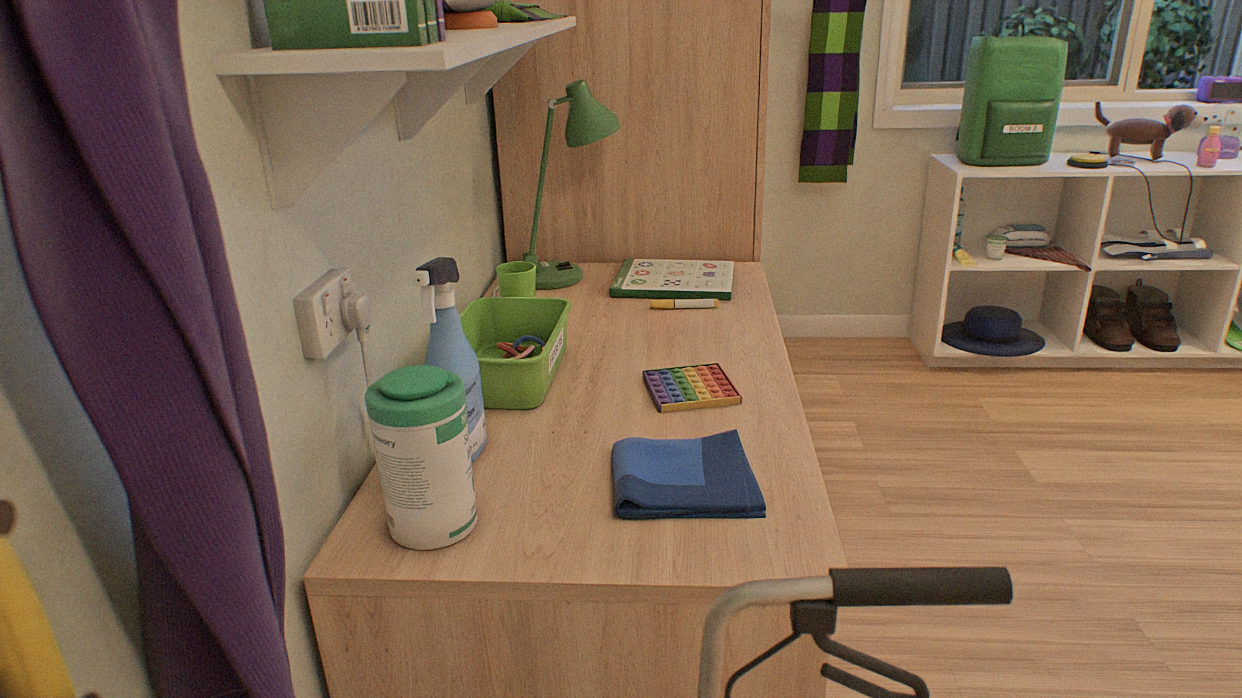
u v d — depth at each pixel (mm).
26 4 430
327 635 944
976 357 3077
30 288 453
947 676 1718
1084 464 2454
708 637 677
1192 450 2510
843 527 2200
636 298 1710
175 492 542
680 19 1738
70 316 484
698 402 1251
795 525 977
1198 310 3052
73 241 484
